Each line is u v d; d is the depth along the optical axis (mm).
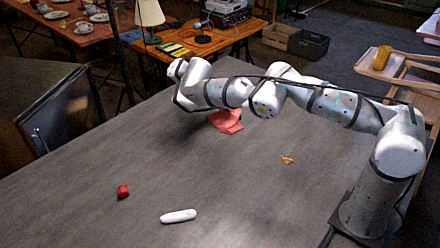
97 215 1089
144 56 3602
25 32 4110
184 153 1342
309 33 3744
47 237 1020
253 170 1269
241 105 980
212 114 1535
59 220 1071
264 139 1422
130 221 1072
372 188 893
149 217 1086
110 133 1441
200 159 1315
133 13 3758
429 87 1632
